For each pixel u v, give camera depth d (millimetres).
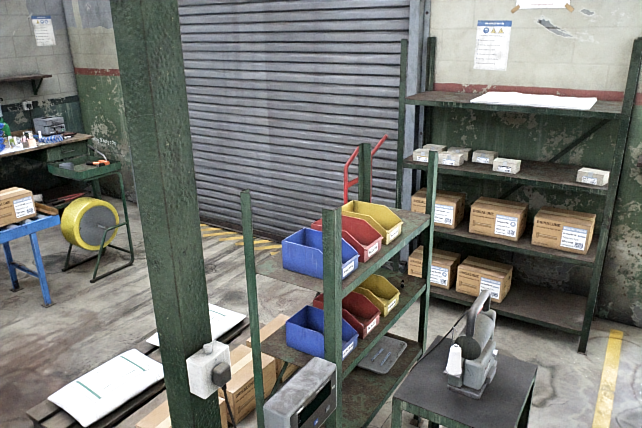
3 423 2514
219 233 4819
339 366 1597
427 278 2185
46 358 3016
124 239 4720
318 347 1694
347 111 3827
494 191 3458
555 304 3231
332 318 1520
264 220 4625
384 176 3819
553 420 2475
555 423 2456
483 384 1630
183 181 956
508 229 3087
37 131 5304
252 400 2361
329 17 3677
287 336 1760
